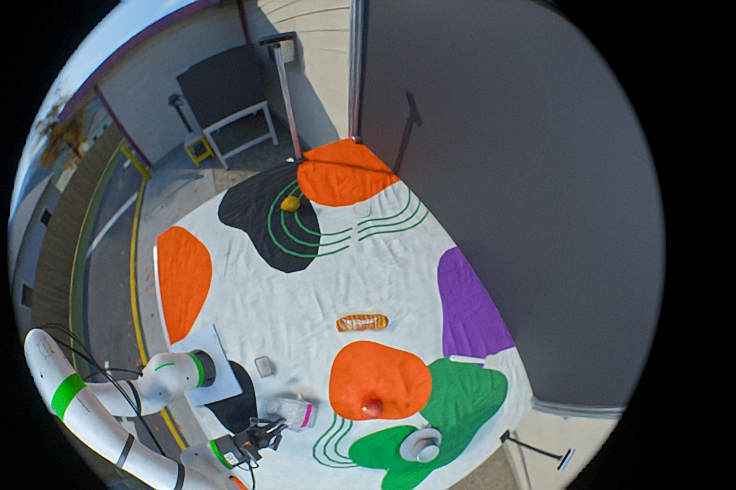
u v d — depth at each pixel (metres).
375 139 0.828
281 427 0.374
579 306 0.207
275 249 0.707
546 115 0.158
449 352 0.538
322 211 0.771
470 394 0.459
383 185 0.825
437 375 0.509
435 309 0.605
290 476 0.342
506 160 0.336
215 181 2.098
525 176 0.303
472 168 0.460
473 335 0.554
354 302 0.625
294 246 0.710
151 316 1.384
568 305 0.250
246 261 0.689
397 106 0.578
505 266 0.488
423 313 0.601
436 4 0.141
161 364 0.306
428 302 0.616
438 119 0.465
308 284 0.652
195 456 0.172
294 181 0.843
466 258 0.671
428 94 0.429
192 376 0.390
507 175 0.356
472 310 0.593
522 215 0.361
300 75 1.219
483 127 0.344
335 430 0.444
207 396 0.463
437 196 0.674
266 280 0.659
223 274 0.668
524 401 0.381
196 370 0.421
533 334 0.404
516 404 0.387
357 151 0.925
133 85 0.890
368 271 0.667
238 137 2.501
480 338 0.546
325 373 0.532
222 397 0.469
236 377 0.515
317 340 0.577
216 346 0.548
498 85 0.221
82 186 2.061
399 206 0.777
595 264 0.150
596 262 0.146
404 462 0.364
